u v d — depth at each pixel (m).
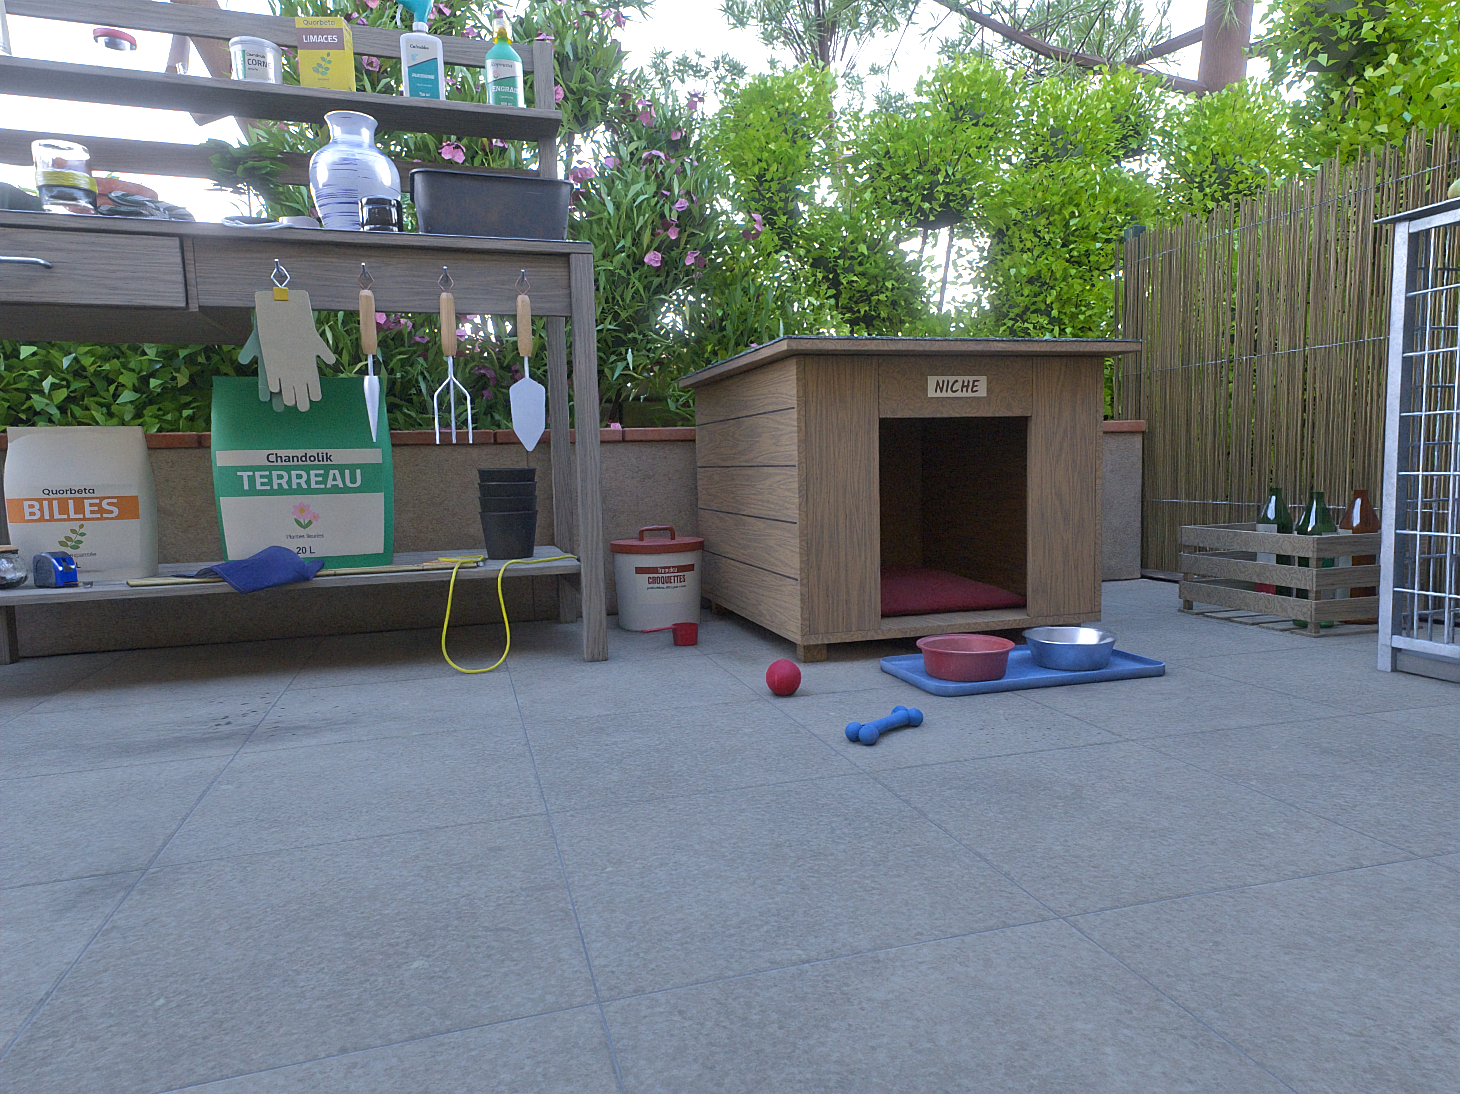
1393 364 1.642
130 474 1.871
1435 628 2.078
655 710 1.532
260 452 1.904
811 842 0.987
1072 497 1.959
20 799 1.201
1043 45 5.156
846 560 1.825
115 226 1.632
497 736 1.405
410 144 2.822
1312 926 0.799
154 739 1.449
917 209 3.412
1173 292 2.858
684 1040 0.657
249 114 2.140
